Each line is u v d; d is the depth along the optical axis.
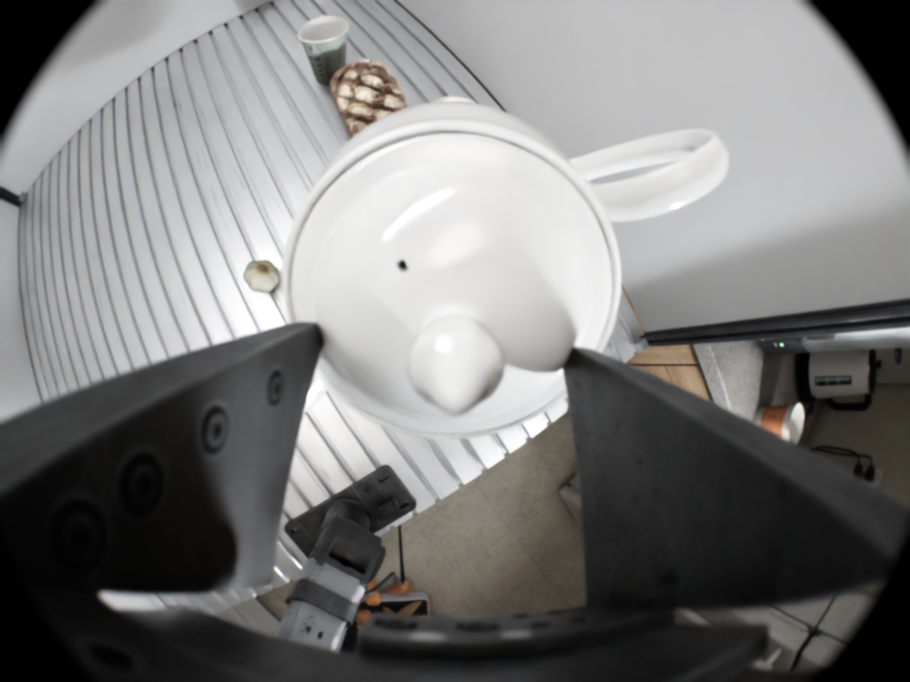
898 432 0.269
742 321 0.308
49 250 0.310
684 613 0.510
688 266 0.356
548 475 1.363
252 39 0.412
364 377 0.096
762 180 0.203
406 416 0.116
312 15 0.424
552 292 0.082
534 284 0.080
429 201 0.073
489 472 1.318
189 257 0.383
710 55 0.165
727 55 0.150
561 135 0.417
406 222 0.074
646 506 0.053
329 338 0.094
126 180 0.355
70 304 0.333
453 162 0.075
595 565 0.065
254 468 0.057
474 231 0.074
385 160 0.075
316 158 0.422
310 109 0.422
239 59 0.397
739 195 0.238
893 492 0.206
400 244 0.075
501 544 1.313
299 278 0.090
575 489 1.274
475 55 0.434
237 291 0.397
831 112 0.095
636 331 0.501
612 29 0.228
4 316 0.228
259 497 0.058
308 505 0.406
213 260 0.390
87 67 0.209
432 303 0.078
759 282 0.266
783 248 0.218
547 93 0.380
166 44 0.330
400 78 0.450
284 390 0.072
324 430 0.411
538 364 0.093
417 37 0.462
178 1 0.251
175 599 0.338
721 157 0.067
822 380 0.470
